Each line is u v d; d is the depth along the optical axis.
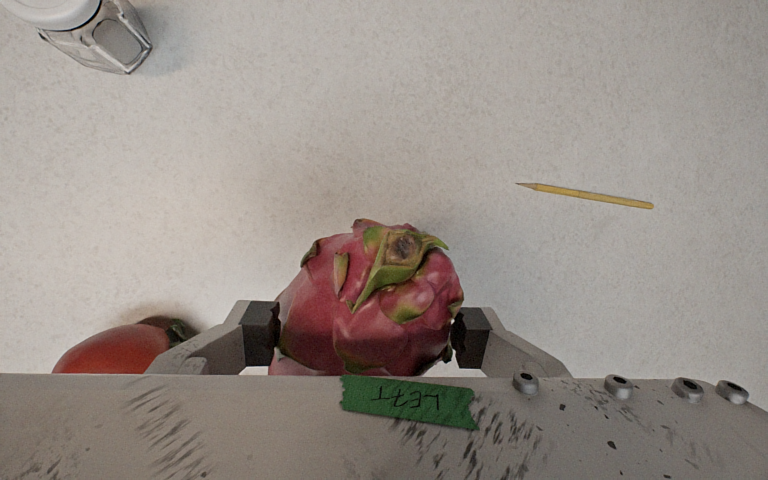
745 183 0.404
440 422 0.074
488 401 0.080
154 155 0.273
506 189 0.339
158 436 0.066
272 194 0.293
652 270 0.383
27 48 0.252
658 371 0.392
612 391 0.086
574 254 0.360
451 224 0.329
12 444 0.062
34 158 0.256
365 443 0.068
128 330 0.241
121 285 0.273
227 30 0.279
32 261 0.260
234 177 0.286
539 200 0.348
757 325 0.421
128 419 0.069
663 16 0.367
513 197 0.341
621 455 0.071
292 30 0.289
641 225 0.376
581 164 0.356
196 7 0.273
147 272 0.277
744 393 0.086
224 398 0.075
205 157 0.281
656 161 0.375
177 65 0.273
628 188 0.370
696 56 0.379
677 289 0.391
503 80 0.332
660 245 0.383
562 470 0.067
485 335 0.123
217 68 0.279
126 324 0.276
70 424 0.067
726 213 0.400
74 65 0.258
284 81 0.290
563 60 0.344
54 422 0.067
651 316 0.386
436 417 0.075
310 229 0.302
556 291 0.358
